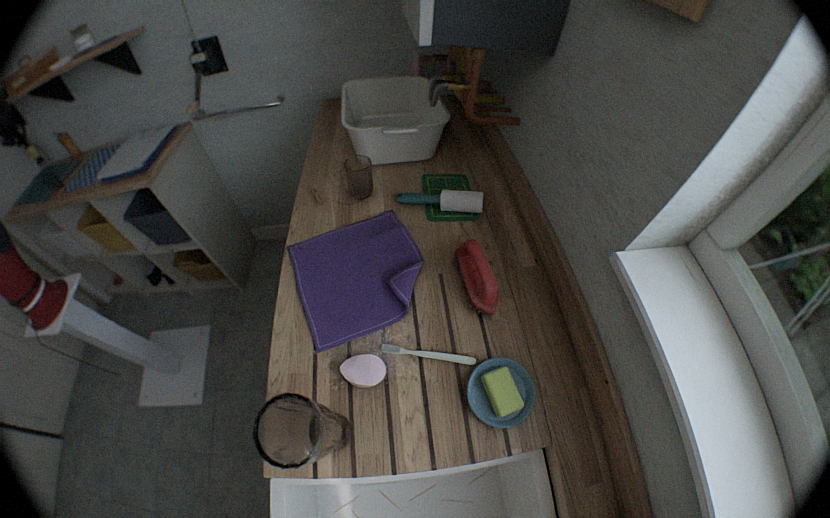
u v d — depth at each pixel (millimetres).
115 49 612
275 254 1692
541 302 570
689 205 310
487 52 824
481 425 433
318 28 834
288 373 466
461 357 491
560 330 534
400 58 976
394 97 924
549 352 508
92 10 506
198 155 1102
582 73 423
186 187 1025
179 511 844
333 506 511
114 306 1389
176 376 1200
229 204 1403
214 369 1262
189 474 953
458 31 443
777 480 174
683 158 268
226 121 1062
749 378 263
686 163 265
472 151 862
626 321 393
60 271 1034
